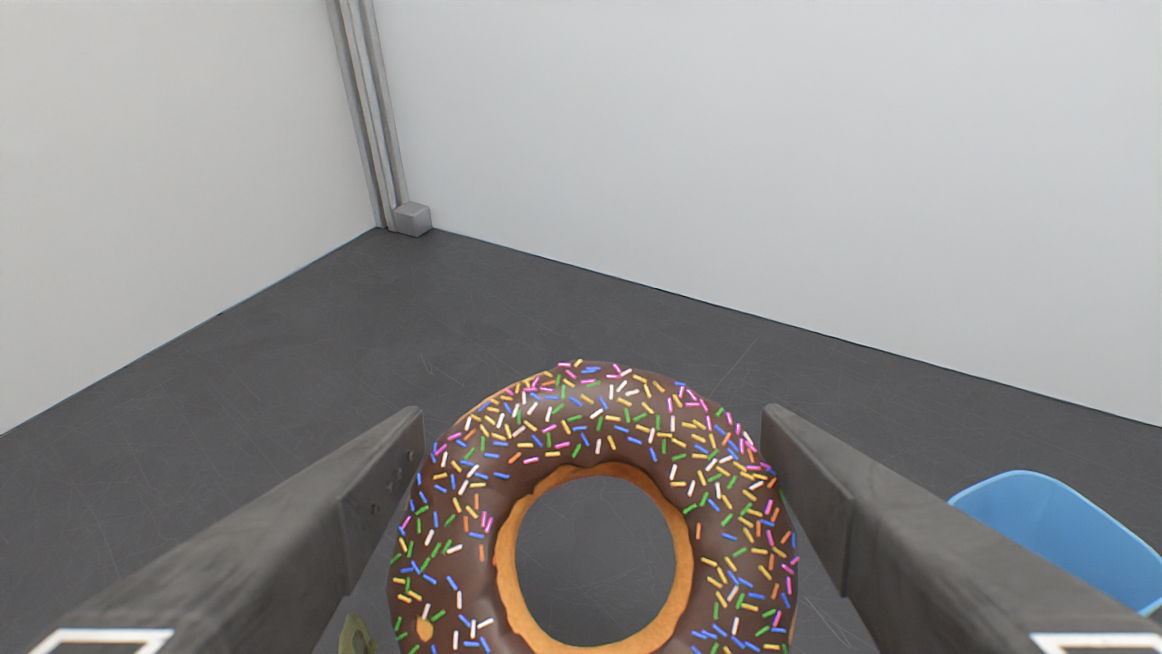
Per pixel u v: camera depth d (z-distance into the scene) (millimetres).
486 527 153
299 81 563
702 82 456
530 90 535
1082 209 378
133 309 493
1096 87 345
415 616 149
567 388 160
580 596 330
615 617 320
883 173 425
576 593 331
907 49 382
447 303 564
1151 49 326
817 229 469
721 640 144
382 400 459
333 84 595
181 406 459
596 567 343
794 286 503
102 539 366
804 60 414
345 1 550
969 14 358
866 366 477
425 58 575
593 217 570
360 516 130
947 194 411
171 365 499
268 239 581
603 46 481
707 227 516
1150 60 328
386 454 147
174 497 390
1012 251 409
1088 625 77
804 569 339
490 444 158
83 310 462
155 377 487
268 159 558
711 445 156
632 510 374
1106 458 397
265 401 461
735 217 498
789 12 404
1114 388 420
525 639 149
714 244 520
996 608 81
